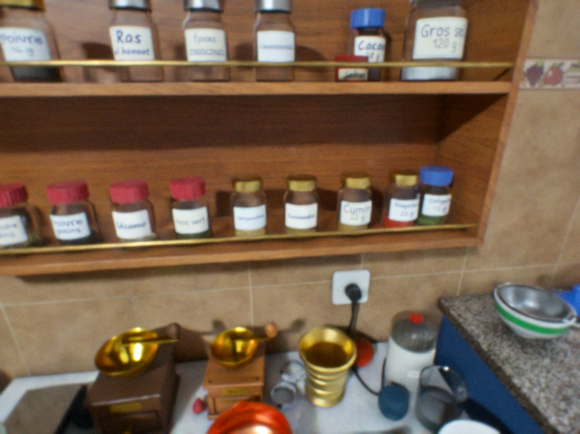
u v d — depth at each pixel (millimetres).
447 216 609
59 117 527
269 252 493
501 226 724
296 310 738
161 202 600
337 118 583
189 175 588
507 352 612
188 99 541
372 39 477
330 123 585
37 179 558
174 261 478
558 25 580
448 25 434
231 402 609
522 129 645
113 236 543
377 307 765
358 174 522
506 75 452
